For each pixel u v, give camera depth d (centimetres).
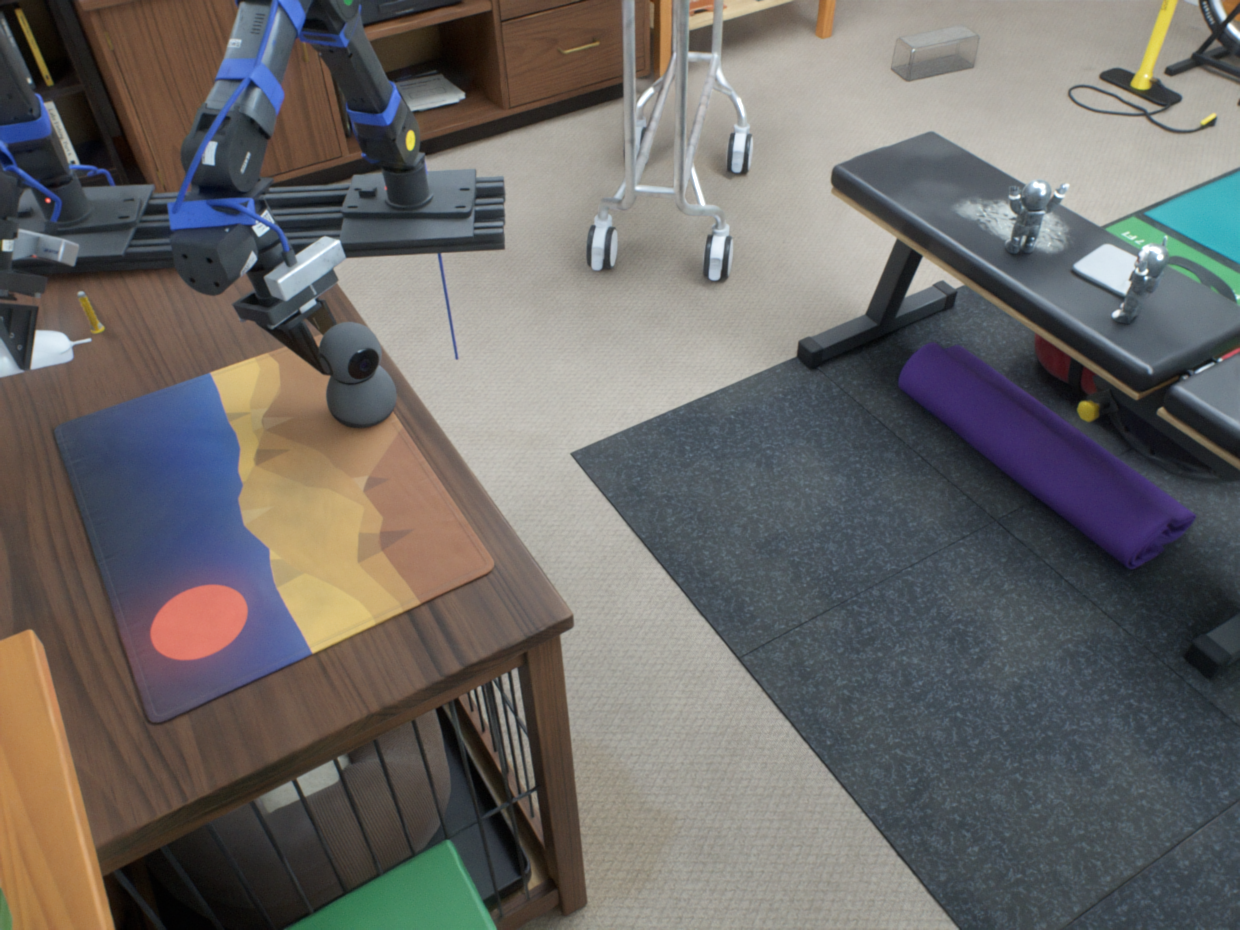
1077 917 153.1
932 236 200.9
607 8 311.6
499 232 151.0
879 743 173.0
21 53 281.8
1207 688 179.3
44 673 64.9
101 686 101.8
